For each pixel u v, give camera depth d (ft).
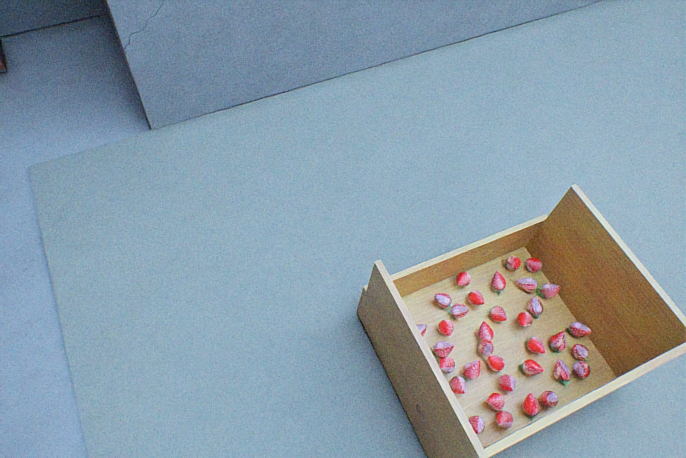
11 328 3.458
